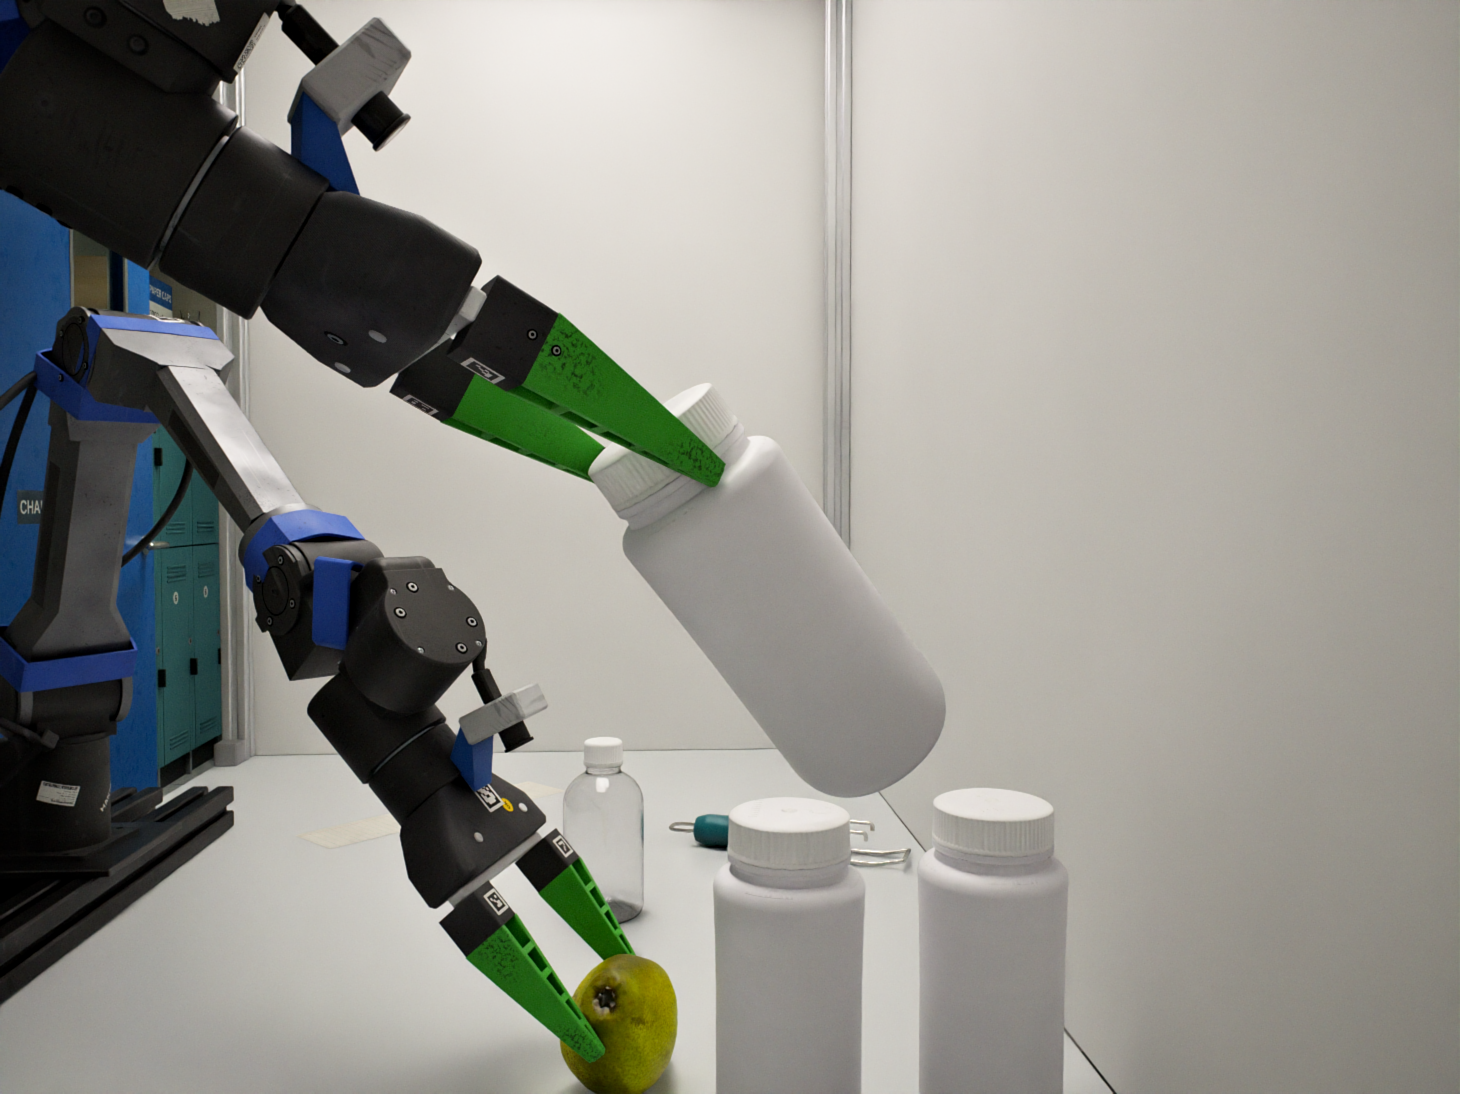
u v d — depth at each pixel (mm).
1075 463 662
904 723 427
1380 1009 385
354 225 337
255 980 748
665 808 1173
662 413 381
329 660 637
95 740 879
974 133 870
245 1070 630
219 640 4995
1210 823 502
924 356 1032
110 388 737
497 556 1428
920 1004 559
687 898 905
